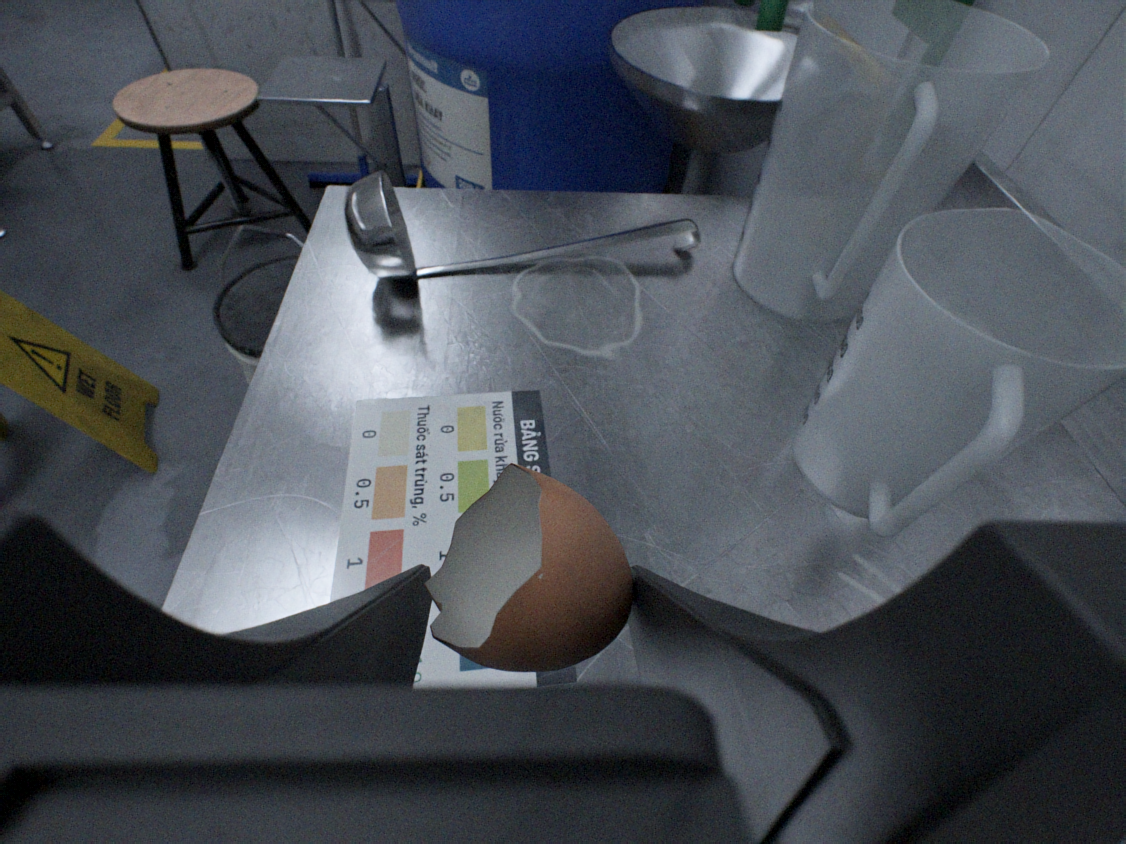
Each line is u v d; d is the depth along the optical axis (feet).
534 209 1.781
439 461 1.167
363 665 0.299
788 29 2.015
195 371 5.113
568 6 2.710
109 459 4.492
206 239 6.326
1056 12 1.572
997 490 1.206
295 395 1.259
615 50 2.138
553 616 0.351
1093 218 1.475
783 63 2.486
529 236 1.688
